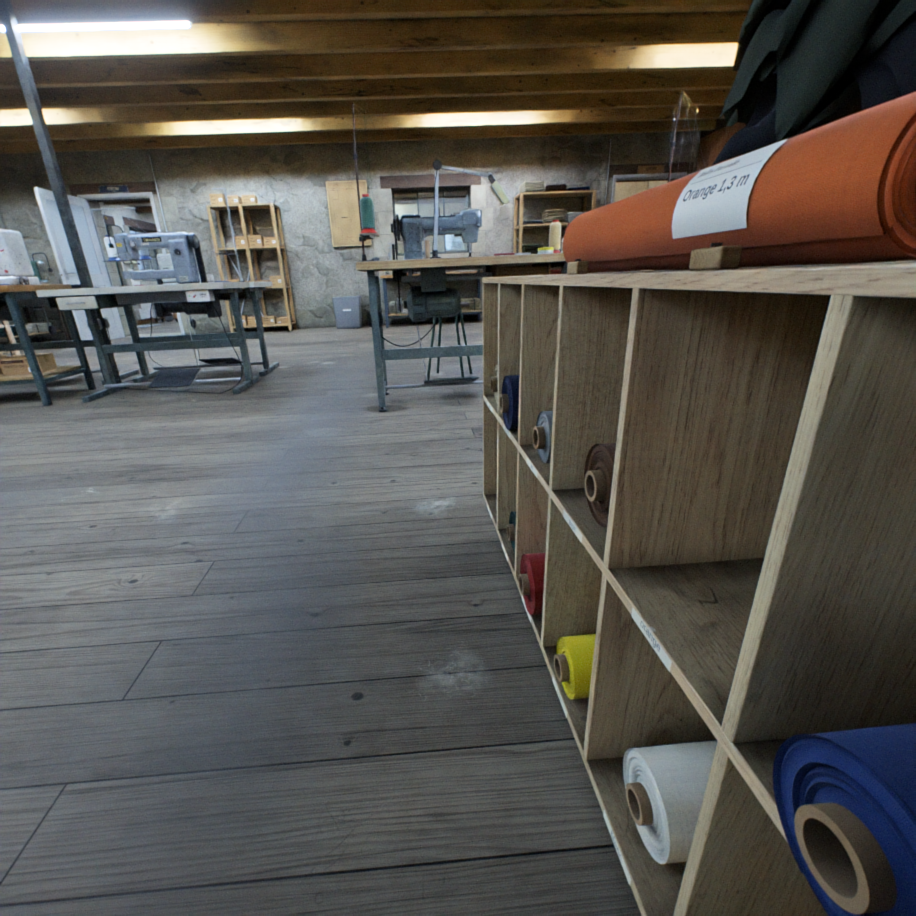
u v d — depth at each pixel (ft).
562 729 2.631
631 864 1.655
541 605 2.724
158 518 5.285
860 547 0.859
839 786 0.718
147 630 3.546
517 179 25.090
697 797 1.555
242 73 15.439
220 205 23.498
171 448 7.605
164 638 3.457
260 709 2.841
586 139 24.613
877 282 0.652
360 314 25.819
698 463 1.526
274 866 2.070
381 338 10.040
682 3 12.352
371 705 2.834
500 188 7.737
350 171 24.481
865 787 0.677
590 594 2.525
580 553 2.424
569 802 2.267
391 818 2.234
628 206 1.738
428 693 2.898
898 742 0.709
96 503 5.734
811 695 0.994
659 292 1.321
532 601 2.820
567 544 2.399
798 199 0.969
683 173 25.436
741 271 0.912
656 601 1.486
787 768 0.828
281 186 24.535
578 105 19.648
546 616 2.561
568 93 18.061
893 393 0.751
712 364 1.407
